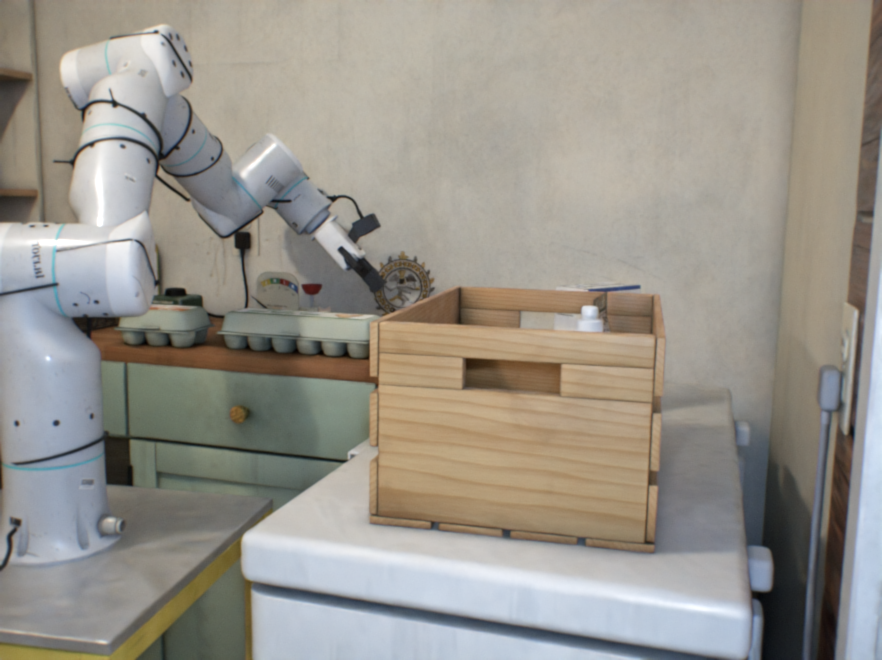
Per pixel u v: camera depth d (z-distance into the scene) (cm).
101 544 112.6
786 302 154.4
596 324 94.3
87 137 117.0
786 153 164.8
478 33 179.4
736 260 170.1
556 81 175.9
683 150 170.3
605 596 79.1
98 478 113.5
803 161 139.7
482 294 128.0
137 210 113.5
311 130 193.4
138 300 108.3
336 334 154.1
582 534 87.7
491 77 179.8
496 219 183.4
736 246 169.7
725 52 165.7
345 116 190.6
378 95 187.7
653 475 88.6
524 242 182.3
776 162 165.6
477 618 83.7
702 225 171.1
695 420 140.3
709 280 172.1
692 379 175.6
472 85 181.2
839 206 97.0
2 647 92.5
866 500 60.8
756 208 167.7
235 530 120.7
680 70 168.6
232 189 161.2
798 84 157.1
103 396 164.8
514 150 180.3
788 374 142.9
